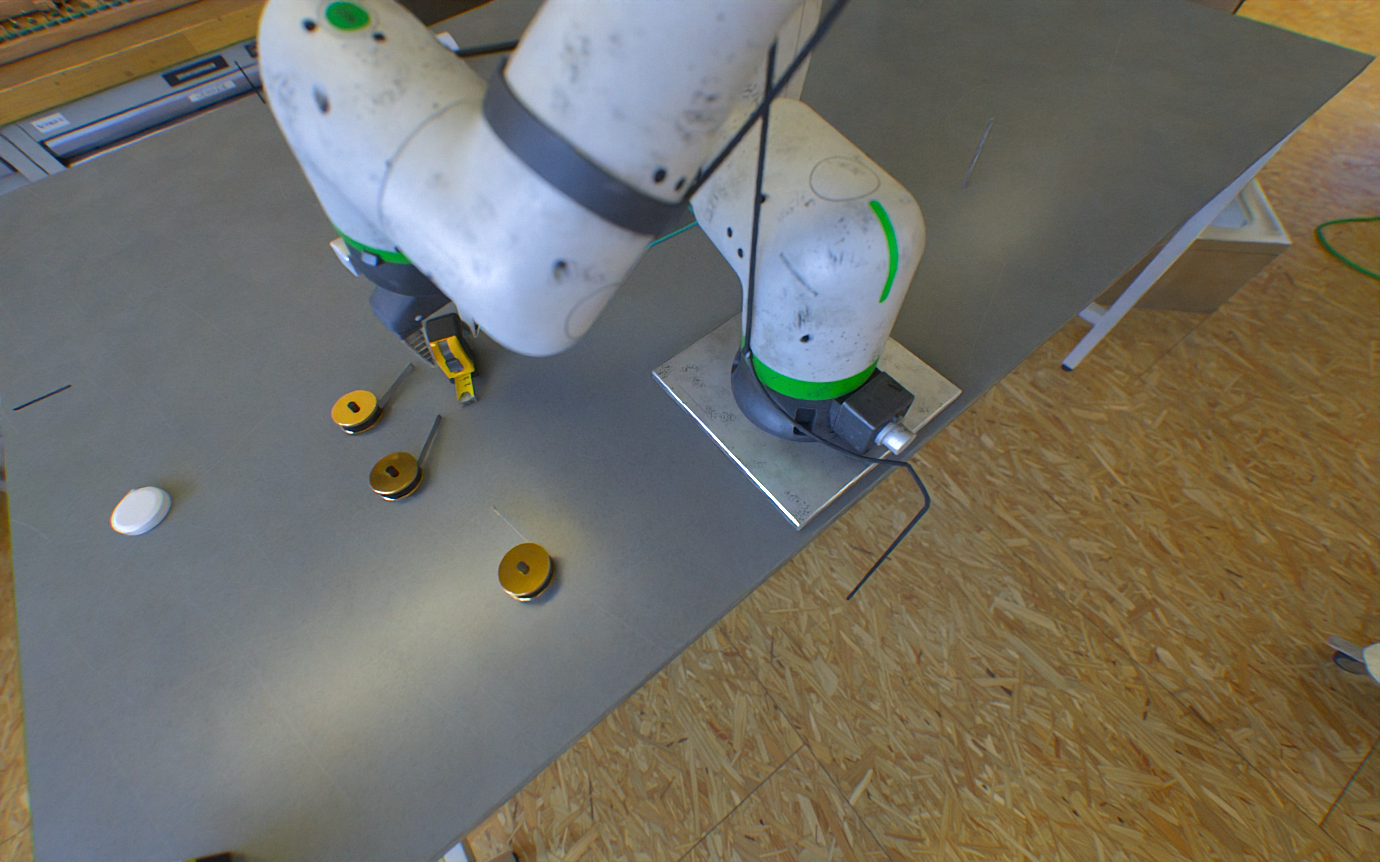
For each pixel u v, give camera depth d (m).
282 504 0.582
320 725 0.467
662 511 0.547
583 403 0.622
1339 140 1.994
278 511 0.578
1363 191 1.852
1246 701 1.122
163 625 0.523
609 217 0.257
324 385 0.663
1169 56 0.899
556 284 0.277
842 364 0.463
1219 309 1.640
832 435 0.553
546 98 0.233
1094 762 1.088
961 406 0.584
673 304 0.691
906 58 0.953
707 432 0.580
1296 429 1.423
